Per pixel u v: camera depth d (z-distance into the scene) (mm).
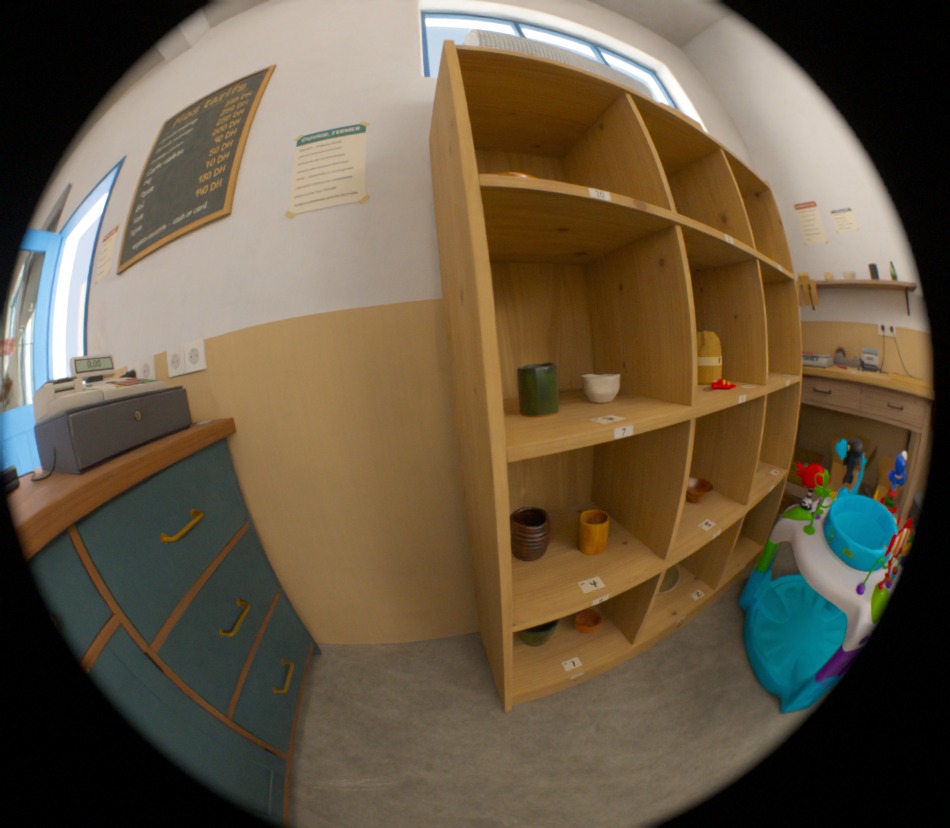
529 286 687
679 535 546
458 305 455
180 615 235
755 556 639
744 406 565
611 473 701
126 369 494
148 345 511
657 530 516
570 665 532
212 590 359
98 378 310
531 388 489
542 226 446
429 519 735
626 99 325
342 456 673
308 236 581
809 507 394
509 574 387
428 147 593
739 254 440
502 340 694
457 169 322
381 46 471
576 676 497
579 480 792
